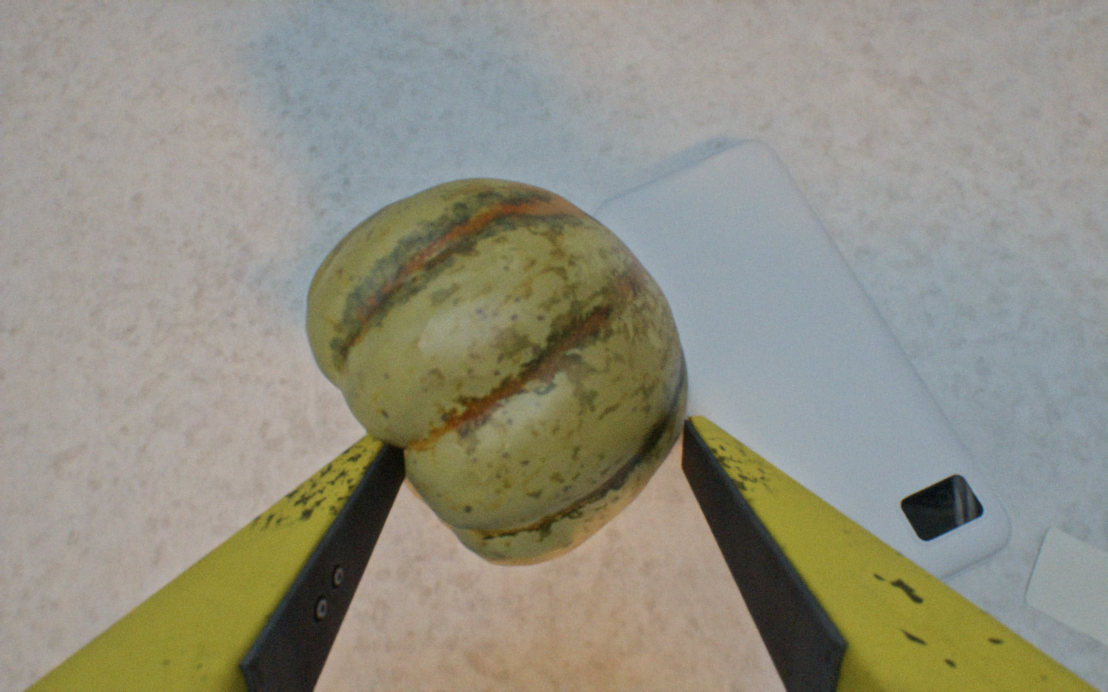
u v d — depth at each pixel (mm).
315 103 213
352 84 214
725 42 206
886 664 55
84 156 216
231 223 203
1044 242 177
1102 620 150
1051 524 157
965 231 180
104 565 175
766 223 161
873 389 147
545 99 206
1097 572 153
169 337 193
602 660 157
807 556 72
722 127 197
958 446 143
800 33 204
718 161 168
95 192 211
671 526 165
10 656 170
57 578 175
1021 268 176
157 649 58
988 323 172
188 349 191
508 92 208
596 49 209
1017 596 153
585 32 212
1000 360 169
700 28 208
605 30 211
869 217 184
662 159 196
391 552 169
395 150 205
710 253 160
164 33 228
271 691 61
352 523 88
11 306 201
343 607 84
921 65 197
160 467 182
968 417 166
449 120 207
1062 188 181
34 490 183
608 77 206
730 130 196
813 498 86
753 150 168
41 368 194
